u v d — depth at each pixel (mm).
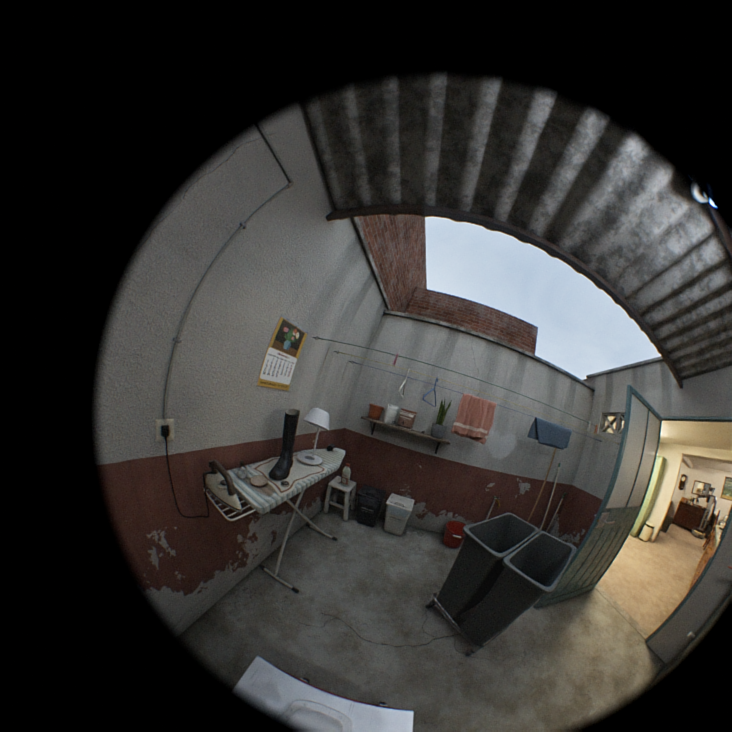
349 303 1123
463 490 1864
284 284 485
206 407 284
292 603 387
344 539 1233
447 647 422
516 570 478
